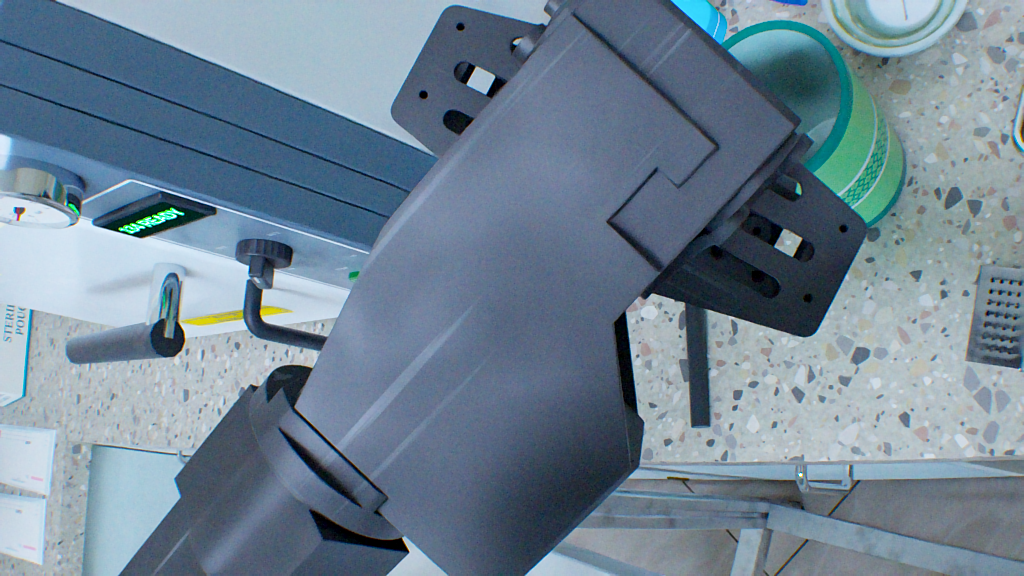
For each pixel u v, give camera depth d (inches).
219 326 31.34
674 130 6.28
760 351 20.82
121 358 23.56
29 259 22.93
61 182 15.62
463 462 6.88
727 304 11.01
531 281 6.60
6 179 14.91
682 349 22.21
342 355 6.91
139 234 19.25
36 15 14.54
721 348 21.51
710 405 21.39
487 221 6.59
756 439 20.43
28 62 14.42
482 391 6.77
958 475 42.47
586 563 22.07
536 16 25.69
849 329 19.47
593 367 6.61
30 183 15.10
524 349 6.68
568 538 66.38
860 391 19.02
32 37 14.48
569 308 6.58
